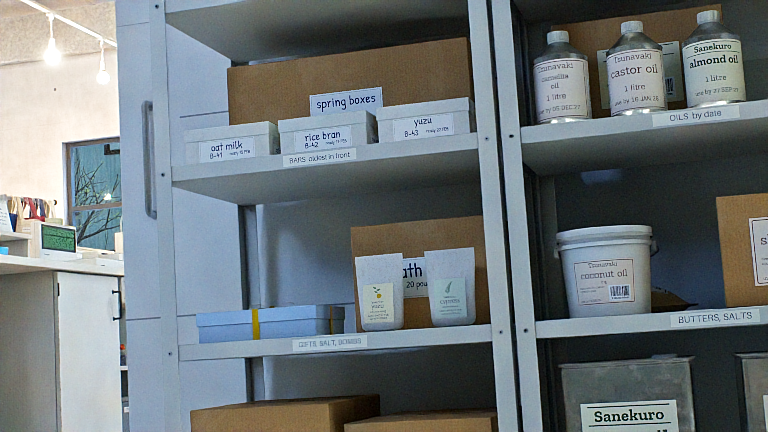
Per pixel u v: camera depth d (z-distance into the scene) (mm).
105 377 4649
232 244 2853
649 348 2597
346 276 2764
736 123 2076
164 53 2367
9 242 4987
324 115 2292
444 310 2203
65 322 4400
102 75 7925
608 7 2532
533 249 2569
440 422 2160
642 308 2150
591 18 2710
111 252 5940
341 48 2733
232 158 2334
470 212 2697
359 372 2732
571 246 2170
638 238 2156
